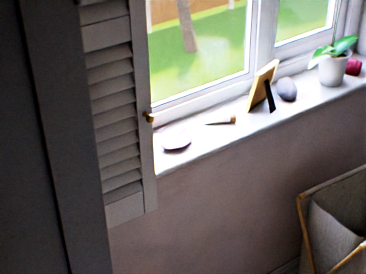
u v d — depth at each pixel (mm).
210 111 2146
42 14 743
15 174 849
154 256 2113
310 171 2462
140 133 1530
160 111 2040
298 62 2346
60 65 795
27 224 908
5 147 816
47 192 900
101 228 999
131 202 1643
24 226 906
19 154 836
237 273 2514
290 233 2618
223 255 2380
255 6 2072
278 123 2116
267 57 2221
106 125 1473
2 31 731
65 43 783
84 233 980
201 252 2277
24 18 732
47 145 847
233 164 2125
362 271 2207
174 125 2071
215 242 2301
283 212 2494
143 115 1500
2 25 728
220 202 2191
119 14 1317
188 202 2078
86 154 899
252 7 2077
